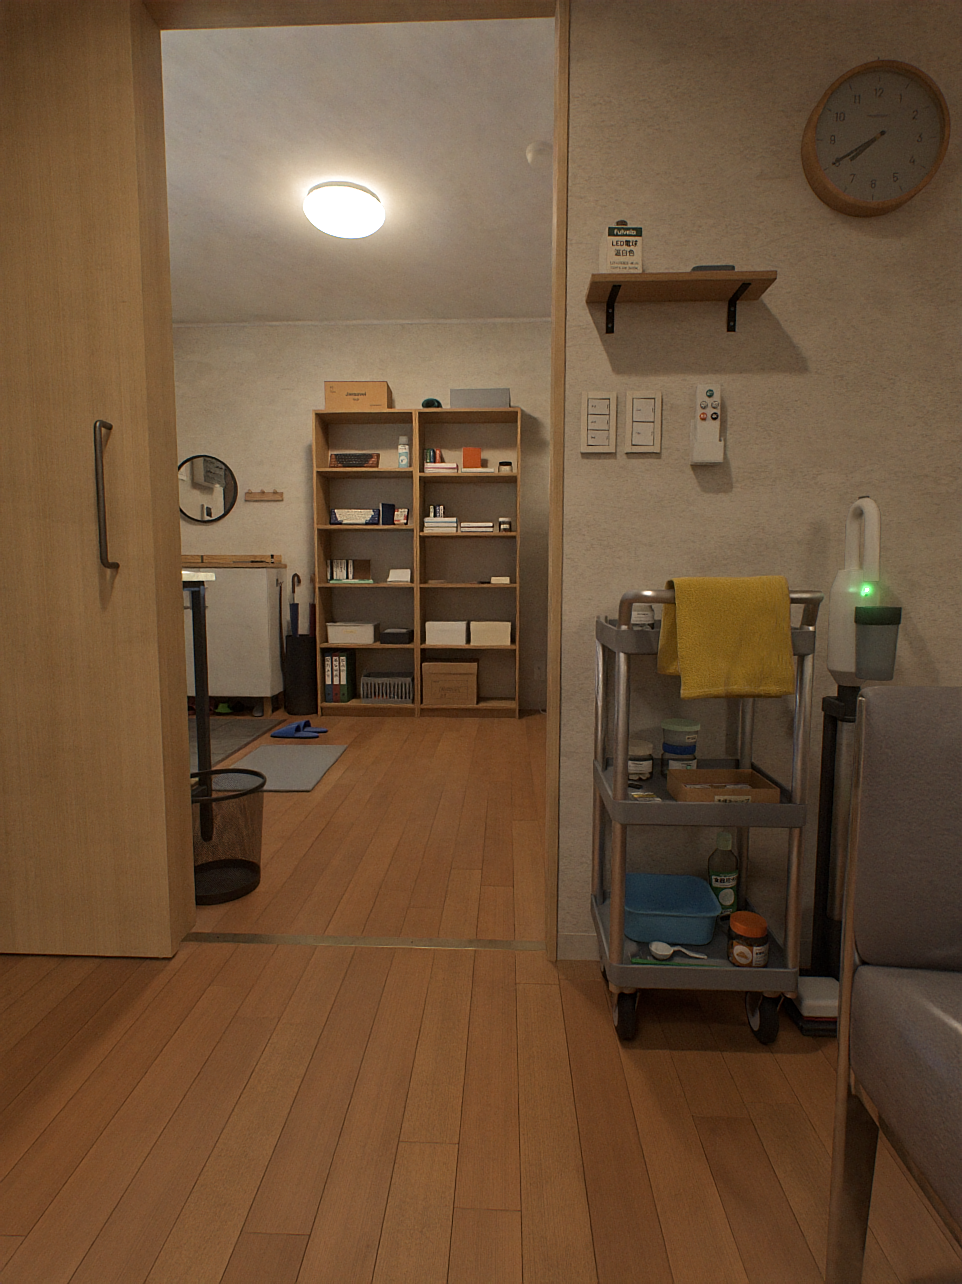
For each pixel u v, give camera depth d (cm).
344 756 304.2
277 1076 109.1
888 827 65.9
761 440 130.9
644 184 127.4
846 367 129.0
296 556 411.5
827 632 133.9
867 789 67.4
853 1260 73.5
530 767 287.2
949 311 127.2
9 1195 88.0
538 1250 80.9
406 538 406.7
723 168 126.5
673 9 124.3
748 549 133.0
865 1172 72.5
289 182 257.7
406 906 165.5
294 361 400.4
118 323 129.5
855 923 69.3
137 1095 105.0
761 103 125.2
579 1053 114.5
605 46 125.4
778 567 133.1
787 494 131.7
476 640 386.5
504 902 167.7
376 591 410.6
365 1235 82.7
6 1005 127.0
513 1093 105.6
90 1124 99.4
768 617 97.2
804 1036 118.8
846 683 124.0
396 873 184.0
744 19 123.9
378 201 267.6
